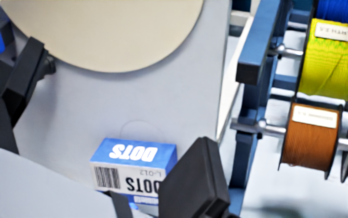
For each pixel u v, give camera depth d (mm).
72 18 648
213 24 616
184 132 716
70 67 695
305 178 971
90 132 752
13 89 142
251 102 749
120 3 623
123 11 628
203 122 700
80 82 705
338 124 706
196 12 608
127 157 710
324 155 708
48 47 680
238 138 761
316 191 944
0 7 665
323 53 883
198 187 179
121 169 702
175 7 610
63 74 704
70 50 676
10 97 142
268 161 1003
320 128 706
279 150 1033
